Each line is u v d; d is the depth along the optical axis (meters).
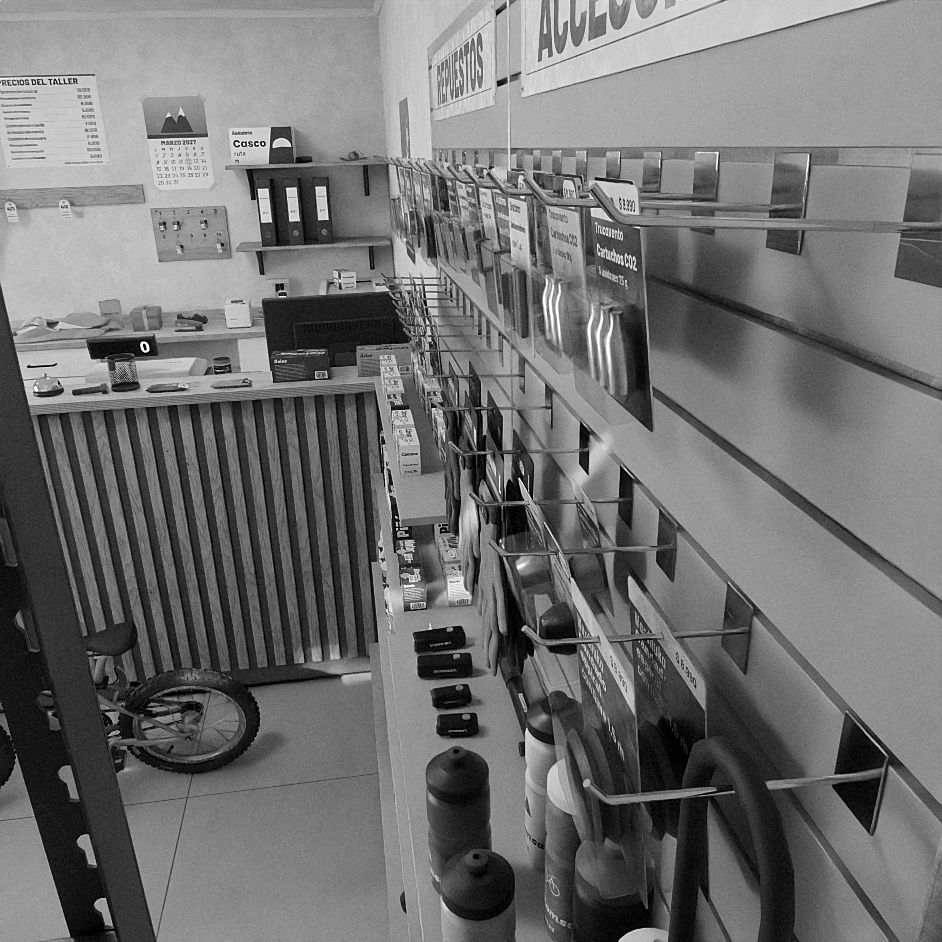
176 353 4.555
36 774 0.343
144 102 4.105
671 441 0.709
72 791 2.441
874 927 0.466
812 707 0.514
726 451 0.608
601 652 0.595
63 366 4.111
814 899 0.530
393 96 3.597
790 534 0.524
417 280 3.173
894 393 0.412
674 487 0.711
